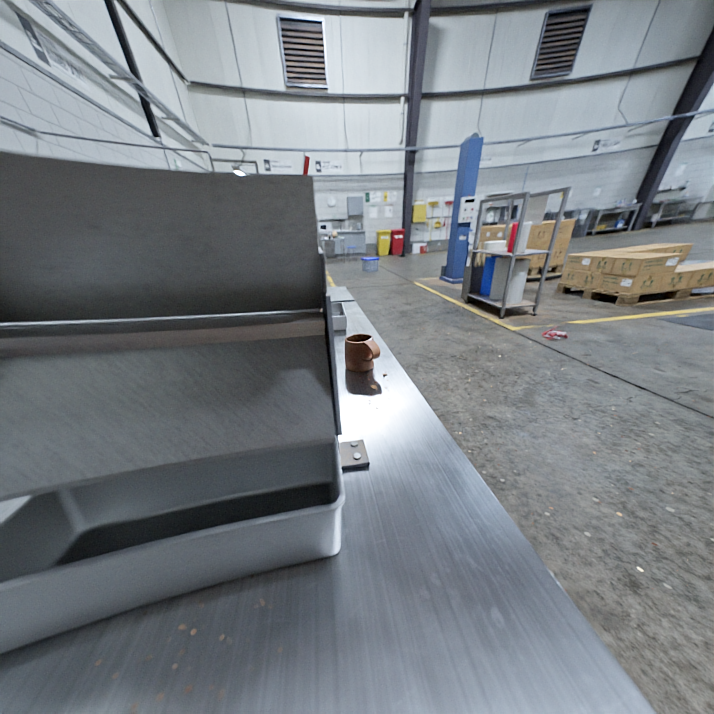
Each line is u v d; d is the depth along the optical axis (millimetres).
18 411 336
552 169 12265
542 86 11243
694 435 1780
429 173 11561
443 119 11039
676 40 11540
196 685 302
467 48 10516
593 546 1213
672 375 2363
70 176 269
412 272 7574
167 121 7796
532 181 12296
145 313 361
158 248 312
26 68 4170
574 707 288
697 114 11964
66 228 294
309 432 363
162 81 8005
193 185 279
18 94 3965
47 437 335
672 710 897
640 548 1220
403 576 361
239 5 9423
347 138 10759
